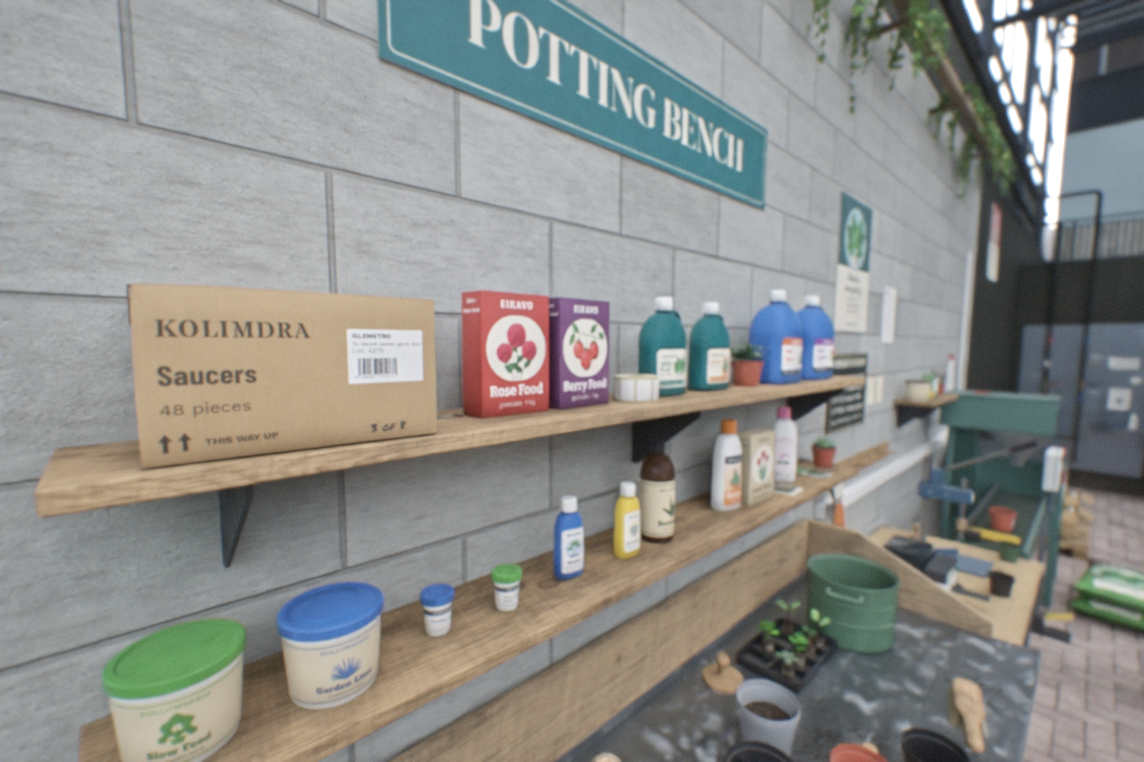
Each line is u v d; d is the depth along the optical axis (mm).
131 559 625
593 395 967
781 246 1792
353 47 761
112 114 585
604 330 978
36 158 546
